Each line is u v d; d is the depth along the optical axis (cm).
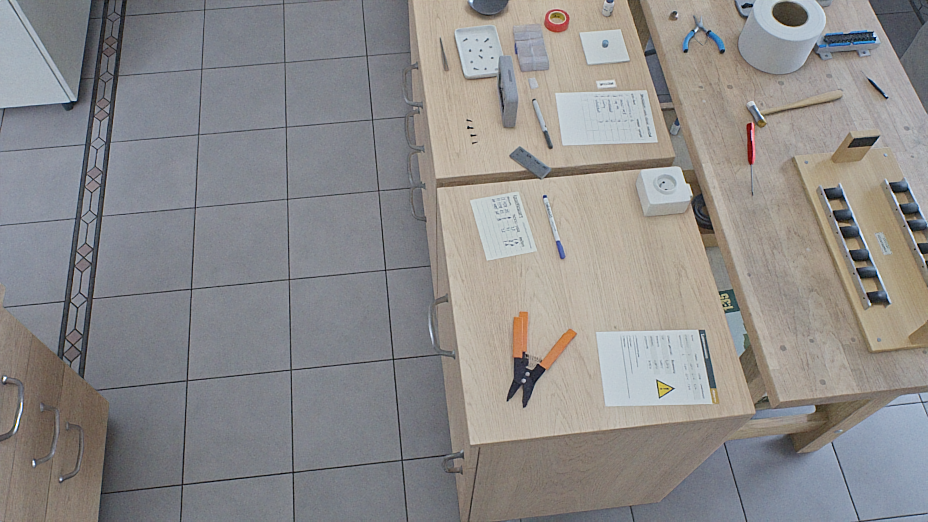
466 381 147.6
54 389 187.6
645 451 160.2
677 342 151.5
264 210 260.2
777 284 152.1
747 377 162.0
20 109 280.2
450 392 195.0
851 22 185.7
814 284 152.1
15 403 168.6
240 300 244.3
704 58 180.0
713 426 149.4
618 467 169.7
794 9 175.3
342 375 232.6
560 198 167.4
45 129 276.0
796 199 161.6
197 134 275.4
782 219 159.2
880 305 148.7
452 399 188.6
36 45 250.1
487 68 184.5
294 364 234.2
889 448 222.8
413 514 213.5
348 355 235.7
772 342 146.3
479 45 188.0
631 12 212.9
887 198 160.0
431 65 185.3
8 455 163.6
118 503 214.6
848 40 179.5
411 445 222.6
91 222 257.7
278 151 271.9
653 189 162.5
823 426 205.5
